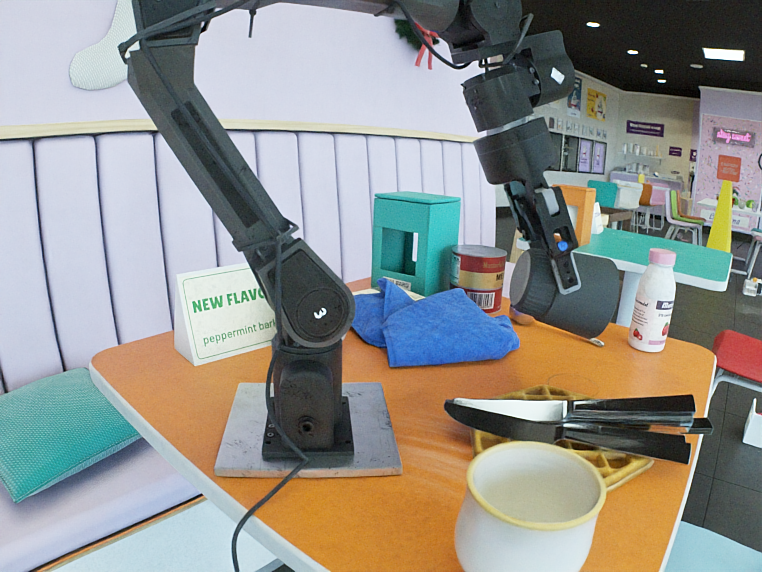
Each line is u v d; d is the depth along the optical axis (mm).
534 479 312
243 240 369
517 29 402
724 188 4141
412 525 344
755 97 6881
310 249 375
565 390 526
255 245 365
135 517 716
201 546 865
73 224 997
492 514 244
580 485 286
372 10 382
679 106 9107
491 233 2550
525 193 450
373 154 1786
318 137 1573
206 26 356
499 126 454
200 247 1283
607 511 352
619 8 4729
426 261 821
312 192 1578
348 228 1724
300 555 309
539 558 237
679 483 378
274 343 427
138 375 541
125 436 795
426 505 367
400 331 636
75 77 968
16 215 881
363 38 1710
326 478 394
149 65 291
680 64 6779
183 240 1240
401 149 1908
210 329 598
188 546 839
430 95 2101
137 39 271
